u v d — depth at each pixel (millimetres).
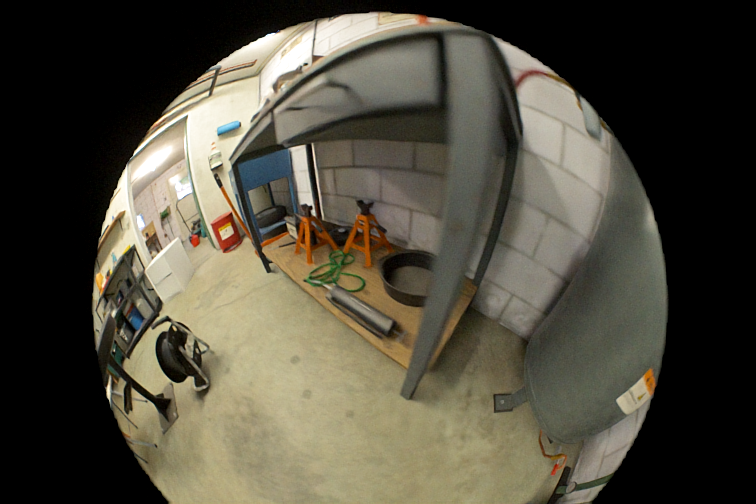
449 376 671
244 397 579
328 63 73
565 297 326
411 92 91
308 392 631
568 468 206
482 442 467
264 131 346
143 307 665
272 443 467
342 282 783
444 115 109
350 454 476
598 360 153
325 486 380
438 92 81
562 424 221
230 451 390
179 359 426
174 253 934
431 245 884
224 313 912
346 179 962
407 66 63
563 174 264
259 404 570
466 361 711
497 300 783
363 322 590
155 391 399
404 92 94
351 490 378
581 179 211
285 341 792
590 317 196
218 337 783
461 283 219
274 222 1436
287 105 129
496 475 356
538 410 316
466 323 851
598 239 172
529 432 441
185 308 947
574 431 178
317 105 150
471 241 164
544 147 255
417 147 590
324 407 594
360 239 940
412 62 56
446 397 612
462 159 117
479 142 95
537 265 546
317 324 863
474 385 633
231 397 565
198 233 2256
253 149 582
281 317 893
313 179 1064
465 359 718
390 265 796
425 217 807
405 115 132
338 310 674
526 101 156
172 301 1019
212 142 758
